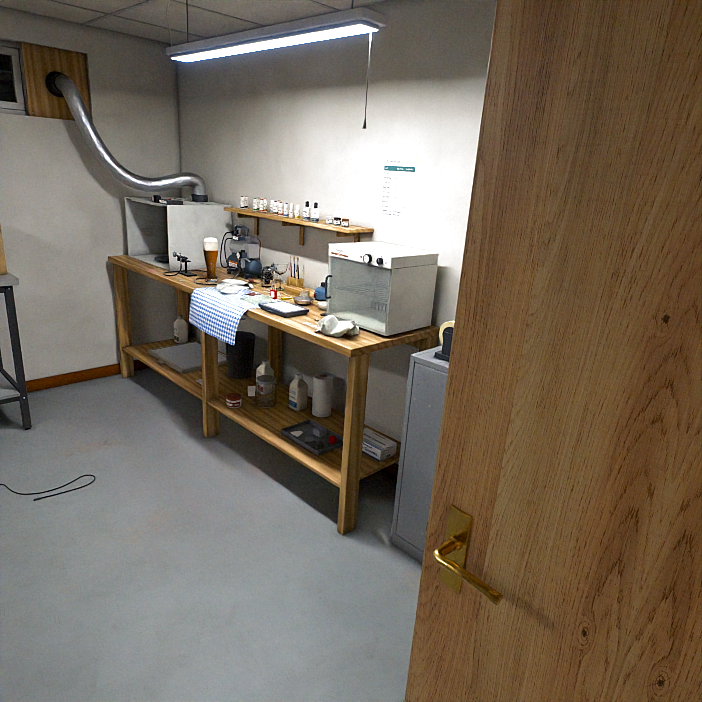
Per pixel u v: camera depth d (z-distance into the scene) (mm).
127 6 2843
